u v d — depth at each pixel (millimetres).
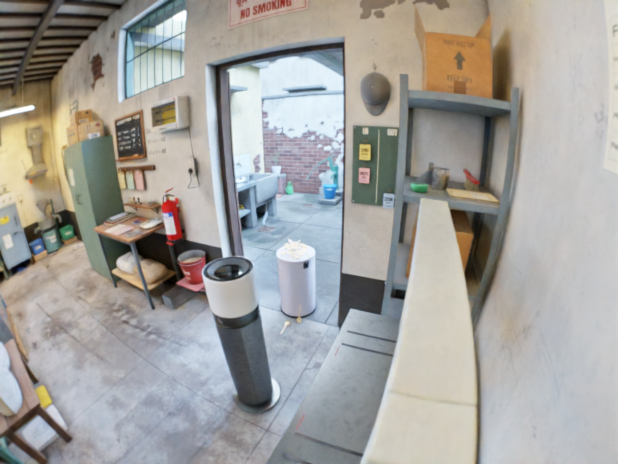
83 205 2436
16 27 989
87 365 1534
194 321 2205
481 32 782
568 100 376
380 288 1759
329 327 2169
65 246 3703
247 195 4113
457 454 158
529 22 469
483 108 829
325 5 1193
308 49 1445
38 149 3005
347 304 1917
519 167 760
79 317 2053
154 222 2384
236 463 1082
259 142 4988
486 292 1017
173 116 1779
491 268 942
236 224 2290
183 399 1449
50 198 3484
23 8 834
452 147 1263
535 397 389
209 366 1745
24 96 2456
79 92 2479
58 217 3600
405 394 232
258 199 4246
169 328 2092
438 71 809
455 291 388
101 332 1920
